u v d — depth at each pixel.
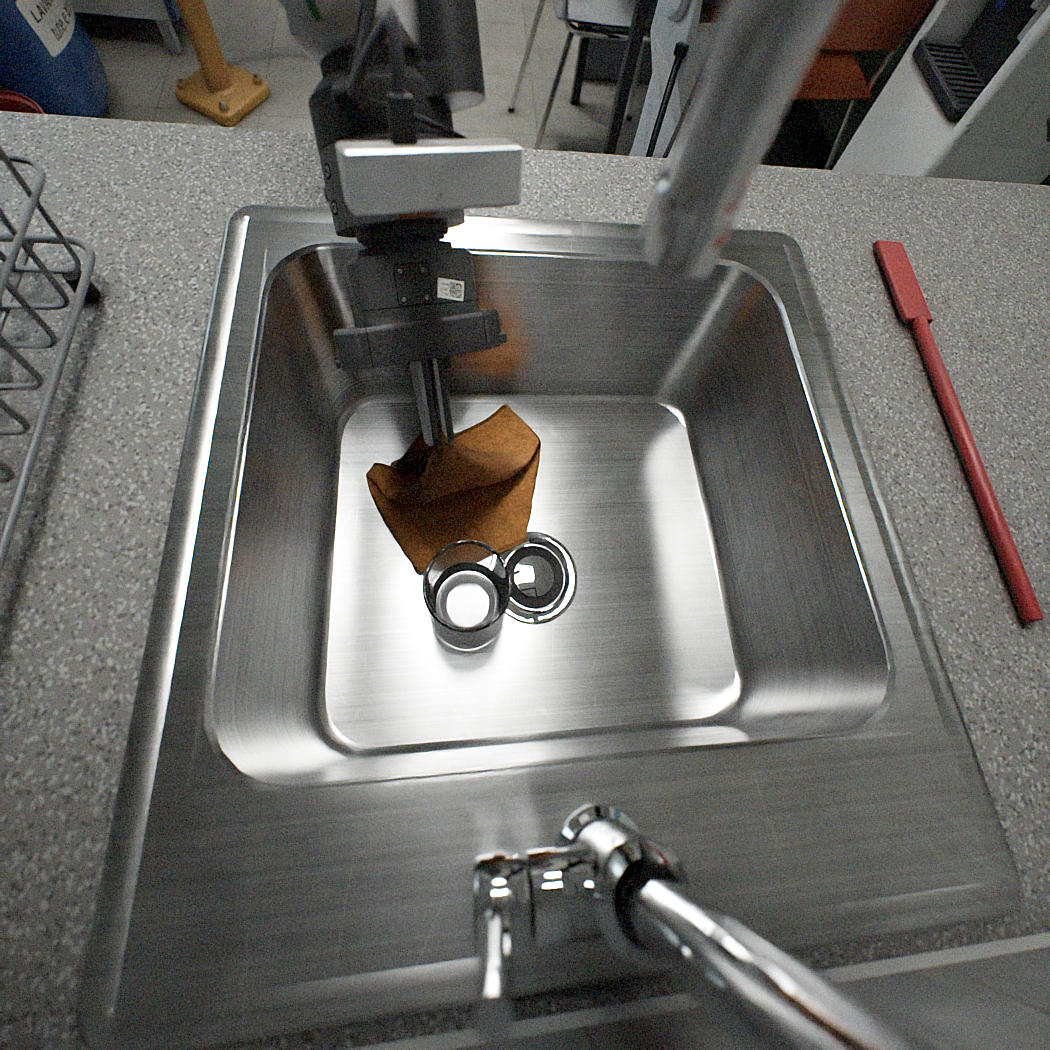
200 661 0.290
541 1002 0.255
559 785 0.289
